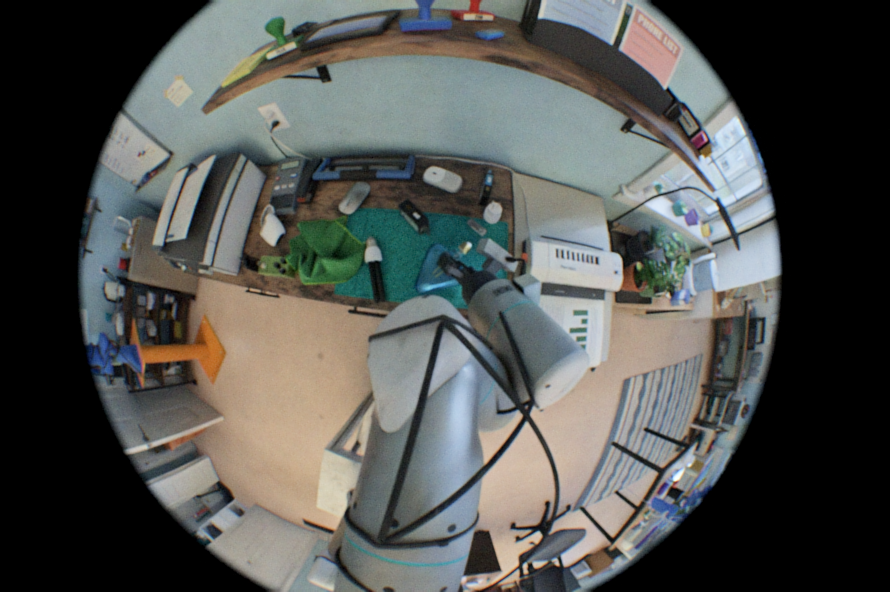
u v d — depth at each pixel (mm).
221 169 426
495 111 433
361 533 71
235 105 327
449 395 153
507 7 151
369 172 528
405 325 187
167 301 1029
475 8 138
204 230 394
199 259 381
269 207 552
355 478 490
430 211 597
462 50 150
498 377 156
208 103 147
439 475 109
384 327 214
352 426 712
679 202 483
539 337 235
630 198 541
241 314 1265
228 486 910
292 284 563
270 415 1147
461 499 100
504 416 237
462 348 173
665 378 1164
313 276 529
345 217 592
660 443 1011
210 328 1224
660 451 982
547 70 150
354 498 106
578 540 500
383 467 116
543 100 358
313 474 1072
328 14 164
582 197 637
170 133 268
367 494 102
